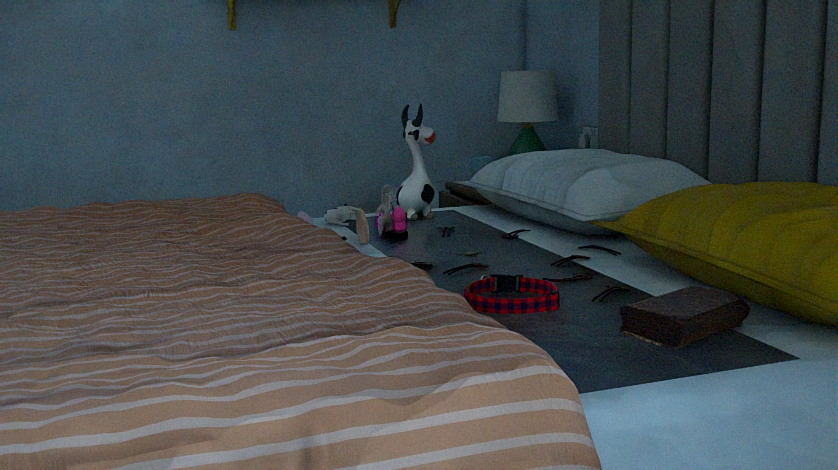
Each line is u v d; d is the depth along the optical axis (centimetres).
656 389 108.2
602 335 129.0
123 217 204.5
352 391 91.4
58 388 93.1
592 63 298.1
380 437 89.3
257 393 90.8
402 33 330.7
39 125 296.6
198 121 312.9
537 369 96.7
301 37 319.1
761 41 200.0
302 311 119.6
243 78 315.2
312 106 324.9
